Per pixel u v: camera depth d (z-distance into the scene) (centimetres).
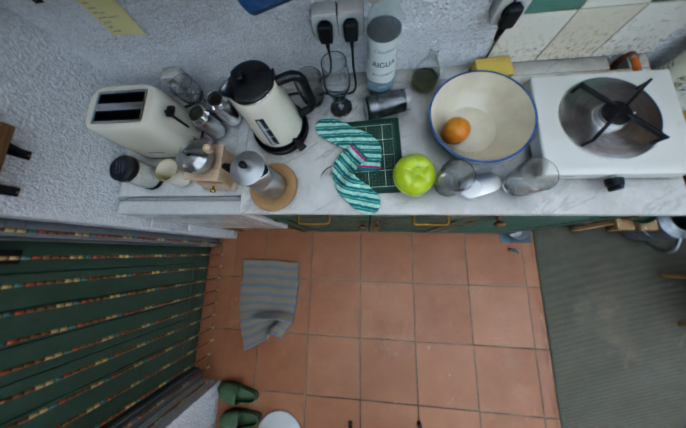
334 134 70.4
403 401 127.8
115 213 81.9
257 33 63.1
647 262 127.9
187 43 66.6
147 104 63.3
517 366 125.1
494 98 63.9
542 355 124.9
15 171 58.6
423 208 63.7
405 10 56.3
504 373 125.1
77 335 85.4
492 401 123.2
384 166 67.2
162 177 72.9
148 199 80.7
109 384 96.0
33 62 61.8
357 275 144.5
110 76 80.1
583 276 130.0
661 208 57.1
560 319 127.0
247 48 67.8
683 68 61.4
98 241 89.4
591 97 59.1
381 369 132.2
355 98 73.3
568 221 80.7
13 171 58.3
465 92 65.2
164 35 64.3
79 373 85.9
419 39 63.7
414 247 144.0
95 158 75.8
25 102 60.3
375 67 61.0
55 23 61.5
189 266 139.5
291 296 145.3
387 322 137.0
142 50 69.3
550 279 131.5
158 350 118.8
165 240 105.5
